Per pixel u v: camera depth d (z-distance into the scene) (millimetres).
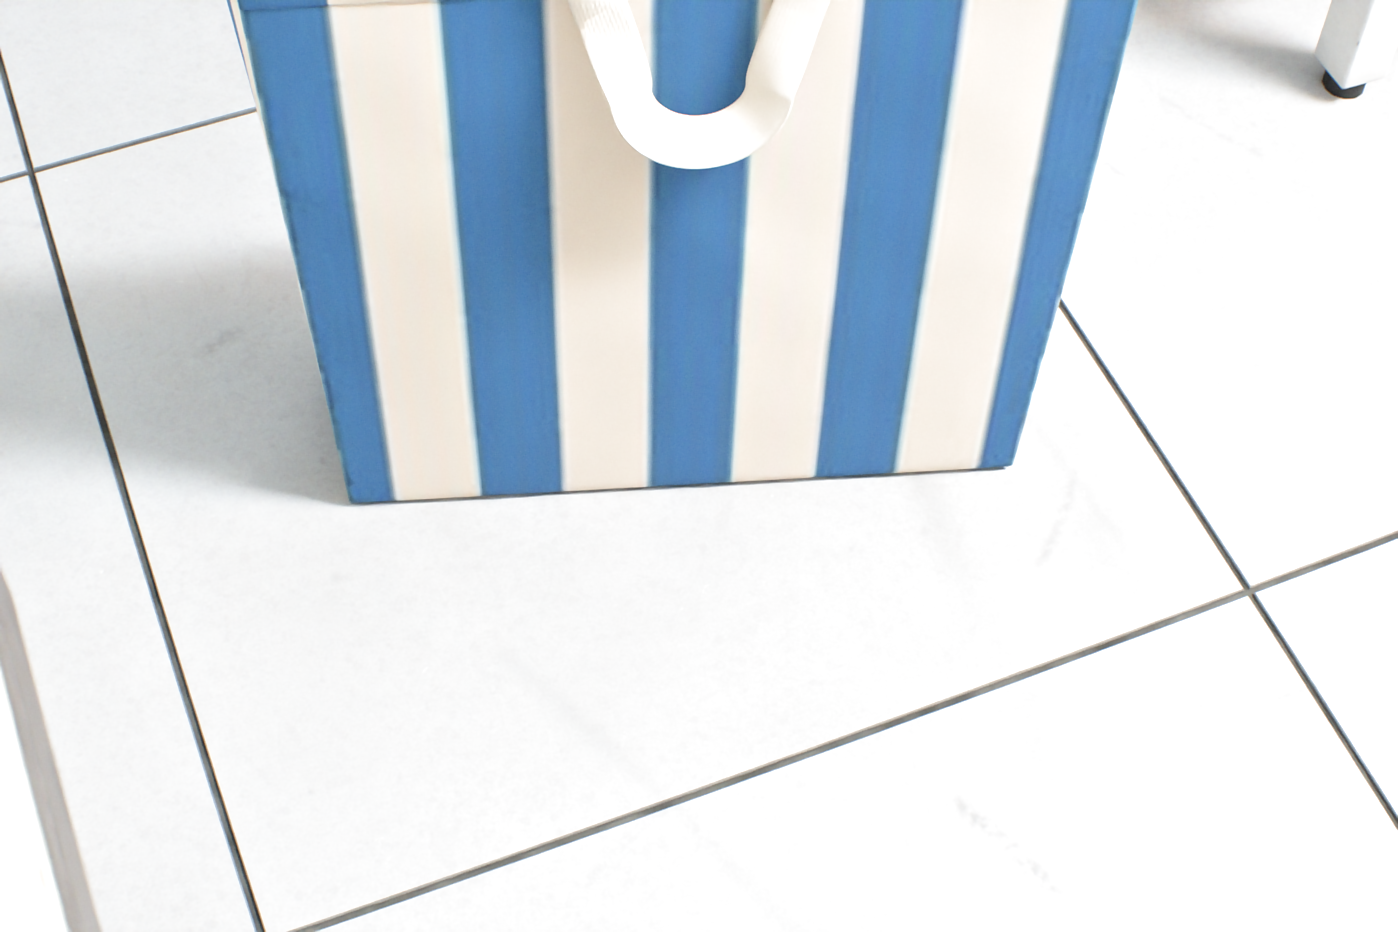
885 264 1127
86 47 1487
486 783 1146
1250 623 1219
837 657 1199
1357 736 1175
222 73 1473
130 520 1247
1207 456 1291
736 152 1027
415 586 1221
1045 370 1329
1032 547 1248
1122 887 1117
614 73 993
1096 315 1357
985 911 1107
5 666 314
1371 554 1250
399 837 1125
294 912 1097
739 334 1160
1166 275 1380
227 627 1201
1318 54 1479
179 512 1248
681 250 1104
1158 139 1456
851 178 1076
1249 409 1314
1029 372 1210
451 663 1191
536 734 1165
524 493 1258
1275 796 1151
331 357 1150
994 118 1051
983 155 1071
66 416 1289
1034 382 1217
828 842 1130
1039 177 1088
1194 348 1343
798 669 1194
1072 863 1125
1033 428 1301
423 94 1008
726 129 1027
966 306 1159
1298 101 1484
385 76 998
